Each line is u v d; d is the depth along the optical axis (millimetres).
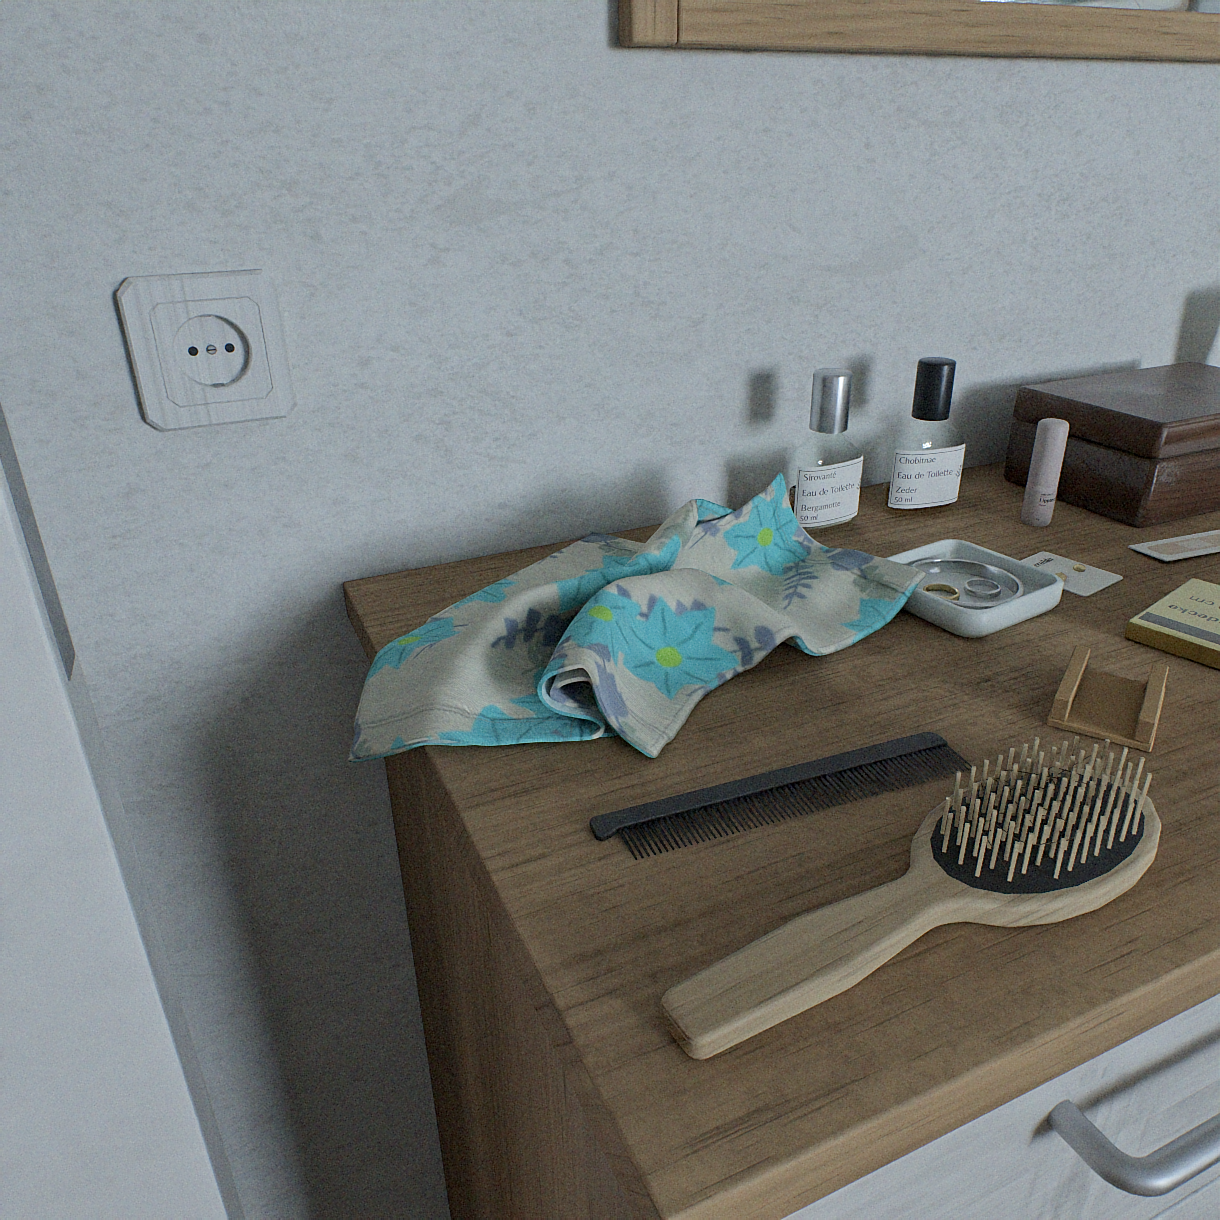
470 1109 615
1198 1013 373
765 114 609
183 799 625
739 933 331
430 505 617
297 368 550
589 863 365
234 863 660
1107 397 700
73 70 455
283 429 560
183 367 524
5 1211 406
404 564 626
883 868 360
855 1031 294
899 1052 287
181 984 680
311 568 600
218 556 573
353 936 728
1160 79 731
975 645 517
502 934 358
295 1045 746
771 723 451
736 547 583
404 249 549
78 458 521
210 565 573
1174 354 860
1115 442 667
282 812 660
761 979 299
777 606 554
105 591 554
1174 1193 444
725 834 379
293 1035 741
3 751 329
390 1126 826
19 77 448
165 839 631
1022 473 747
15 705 324
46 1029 379
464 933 500
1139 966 315
